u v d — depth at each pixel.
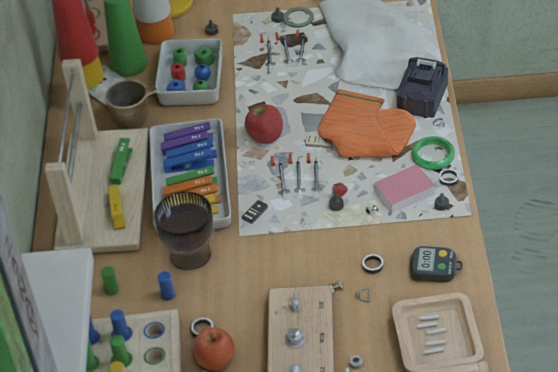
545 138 3.528
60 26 2.414
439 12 3.410
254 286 2.238
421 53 2.647
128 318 2.159
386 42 2.666
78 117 2.369
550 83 3.606
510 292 3.164
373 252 2.287
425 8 2.748
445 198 2.353
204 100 2.542
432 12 2.741
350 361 2.114
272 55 2.651
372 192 2.384
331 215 2.346
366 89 2.576
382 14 2.695
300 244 2.302
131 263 2.277
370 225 2.330
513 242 3.274
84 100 2.394
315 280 2.245
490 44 3.502
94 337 2.123
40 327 1.283
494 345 2.144
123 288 2.239
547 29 3.487
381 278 2.246
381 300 2.213
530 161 3.469
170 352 2.110
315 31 2.701
